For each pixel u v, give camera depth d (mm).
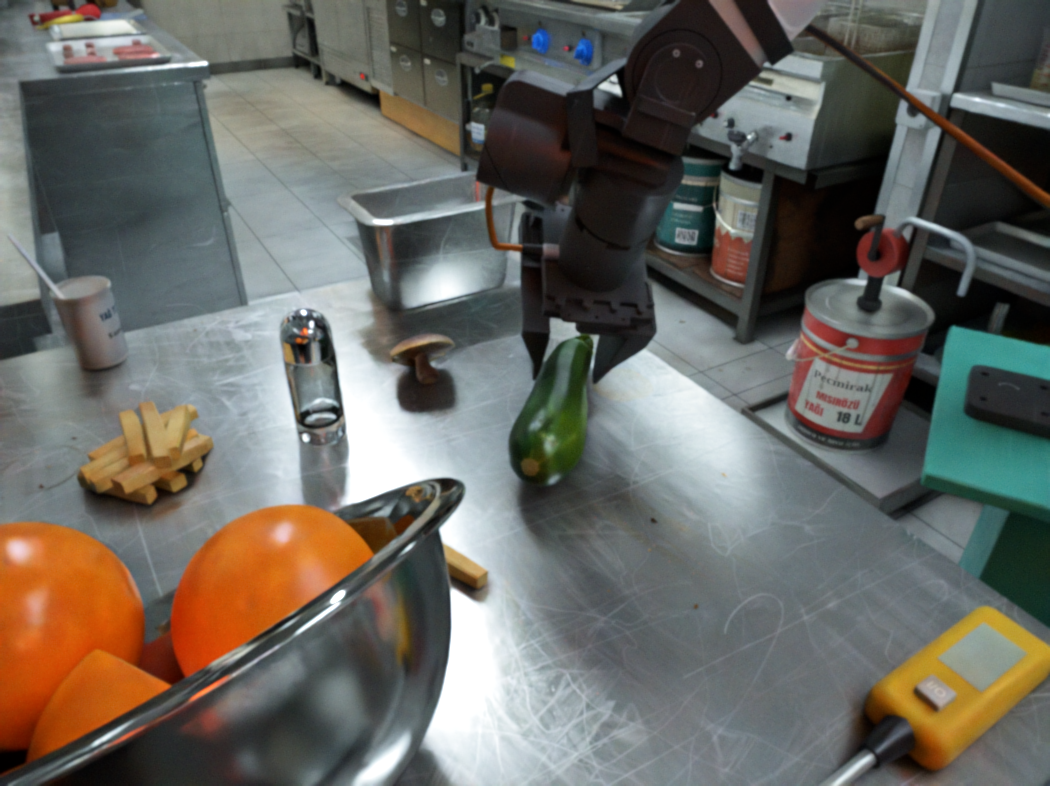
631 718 378
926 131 1909
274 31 6430
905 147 1970
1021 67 1928
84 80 1783
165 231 2039
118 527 489
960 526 1779
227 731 208
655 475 539
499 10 3268
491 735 370
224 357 672
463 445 567
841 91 1981
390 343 695
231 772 210
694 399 621
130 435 522
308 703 222
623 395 625
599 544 480
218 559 320
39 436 571
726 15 393
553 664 404
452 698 387
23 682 282
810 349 1883
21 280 759
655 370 659
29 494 515
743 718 378
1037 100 1709
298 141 4573
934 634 422
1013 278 1829
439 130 4441
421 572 268
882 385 1826
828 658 408
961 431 531
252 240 3238
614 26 2556
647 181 449
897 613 435
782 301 2517
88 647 300
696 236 2737
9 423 585
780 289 2557
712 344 2504
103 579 317
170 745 201
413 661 257
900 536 488
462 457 554
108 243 1980
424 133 4638
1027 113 1675
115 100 1835
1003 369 584
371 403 613
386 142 4561
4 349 749
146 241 2026
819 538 486
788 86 2046
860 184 2459
